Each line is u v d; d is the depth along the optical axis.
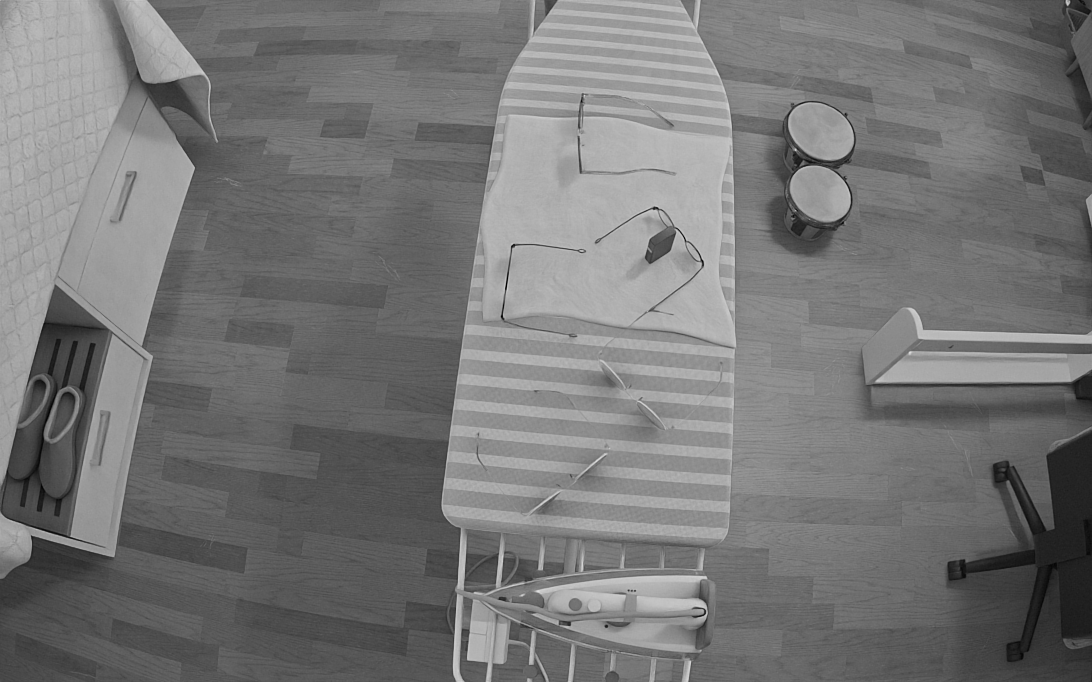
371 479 1.863
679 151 1.135
